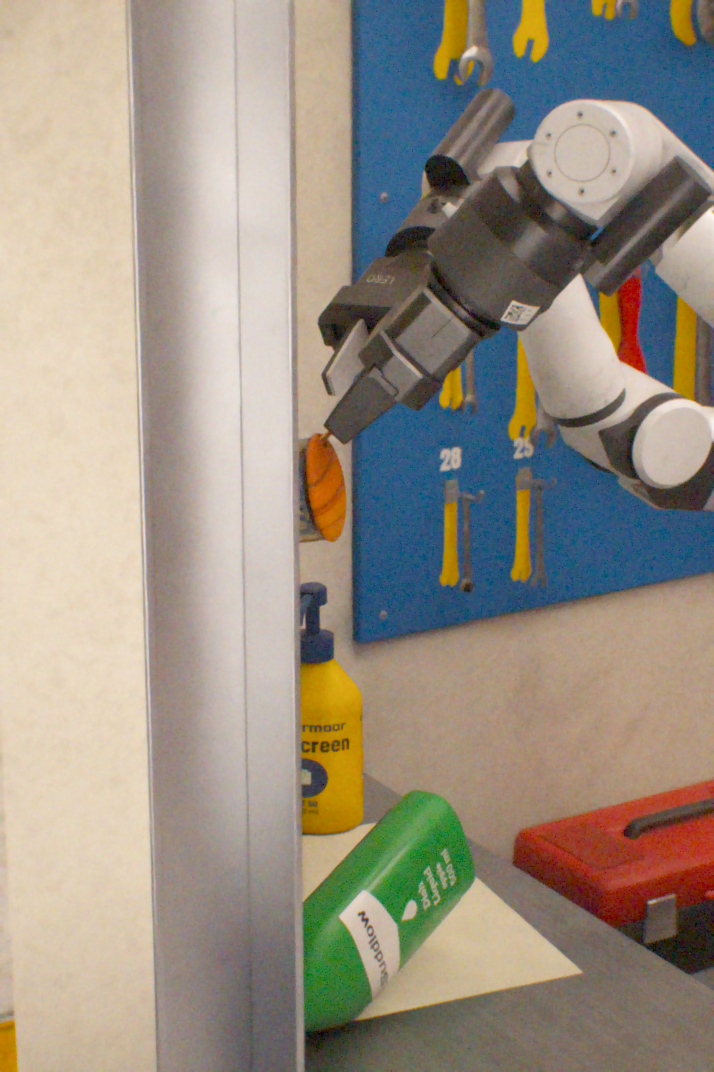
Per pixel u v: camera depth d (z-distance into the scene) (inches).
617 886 105.66
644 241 60.37
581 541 111.02
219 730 48.60
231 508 47.42
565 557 110.75
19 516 42.85
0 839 44.31
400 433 104.13
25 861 44.71
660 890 106.95
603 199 58.66
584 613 113.14
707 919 108.99
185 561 47.17
